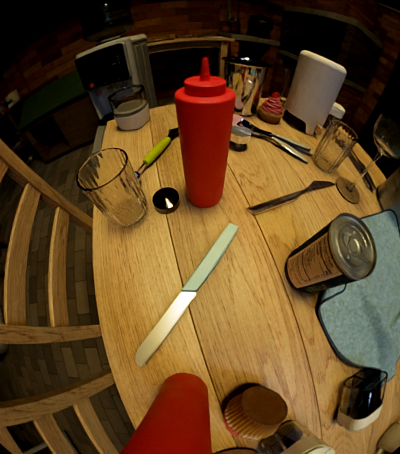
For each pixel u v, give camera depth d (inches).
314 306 7.25
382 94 31.43
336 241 4.81
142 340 6.76
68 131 48.87
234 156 11.96
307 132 13.70
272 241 8.98
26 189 10.24
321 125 12.82
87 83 21.72
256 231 9.26
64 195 46.75
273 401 4.13
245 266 8.40
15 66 21.14
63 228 14.89
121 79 22.71
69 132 49.46
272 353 6.36
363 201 10.32
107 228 9.43
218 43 41.42
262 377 5.81
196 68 64.10
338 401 4.19
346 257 4.54
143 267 8.42
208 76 4.26
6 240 38.98
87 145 58.78
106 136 13.93
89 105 44.29
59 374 22.54
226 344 6.71
